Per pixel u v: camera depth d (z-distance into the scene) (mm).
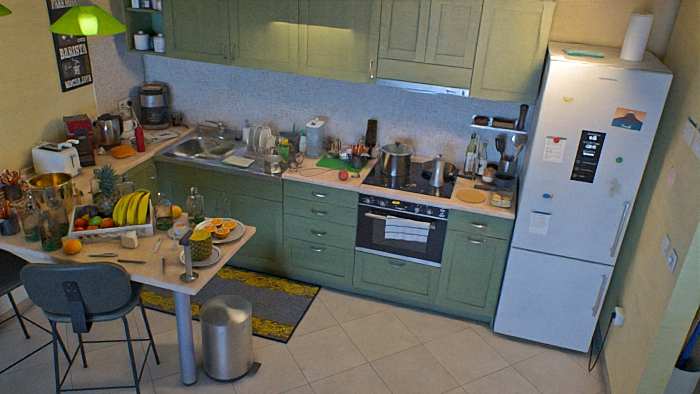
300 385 3172
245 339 3108
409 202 3518
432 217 3535
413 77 3437
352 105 3995
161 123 4294
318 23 3477
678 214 2586
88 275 2412
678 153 2740
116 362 3251
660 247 2757
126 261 2616
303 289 4006
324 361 3361
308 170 3751
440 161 3546
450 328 3716
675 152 2788
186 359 3029
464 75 3344
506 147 3799
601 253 3216
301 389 3145
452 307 3747
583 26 3367
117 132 3855
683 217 2515
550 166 3095
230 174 3825
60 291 2442
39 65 3397
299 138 4228
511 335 3687
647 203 3113
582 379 3351
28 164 3447
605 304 3652
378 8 3326
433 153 3967
